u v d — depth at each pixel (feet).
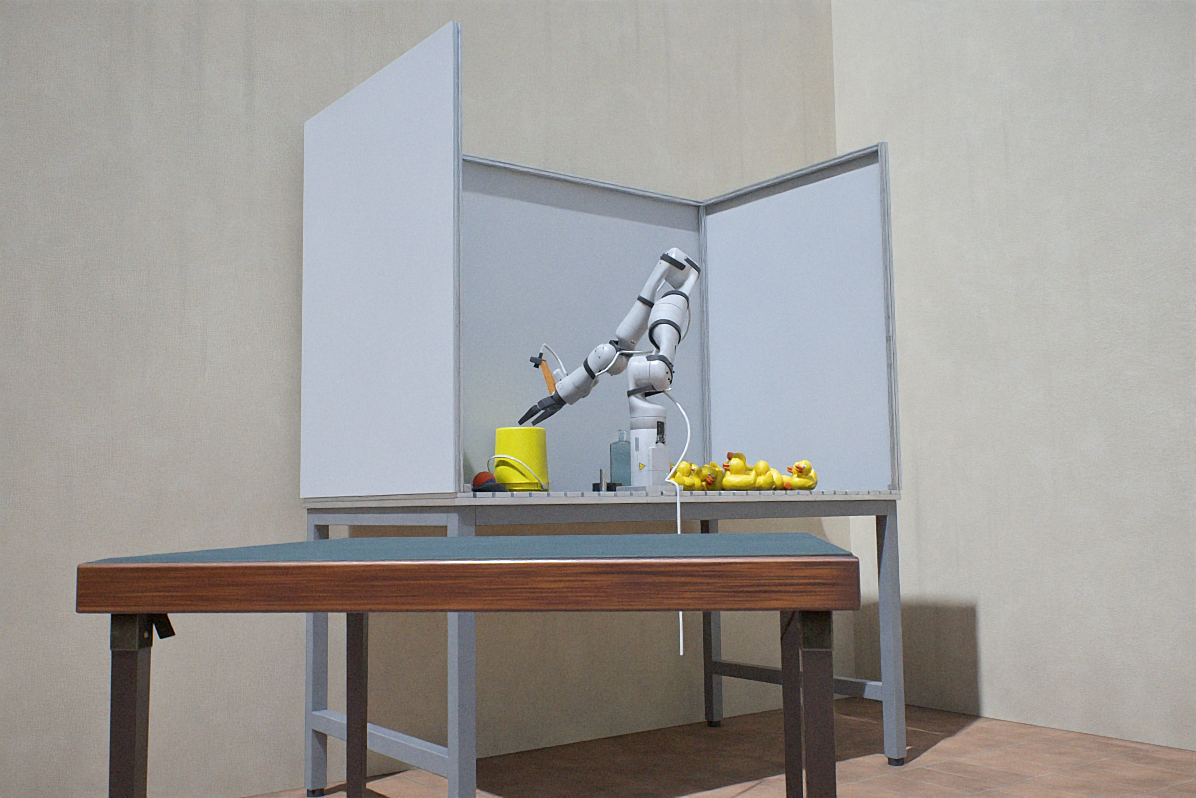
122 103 9.792
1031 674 12.587
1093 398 12.149
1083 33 12.438
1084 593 12.130
